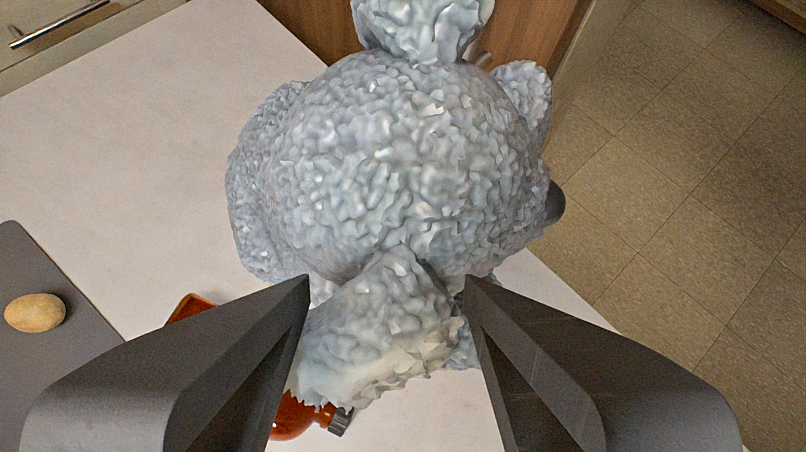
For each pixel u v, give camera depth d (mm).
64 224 604
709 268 1501
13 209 608
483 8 148
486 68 618
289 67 733
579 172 1623
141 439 67
